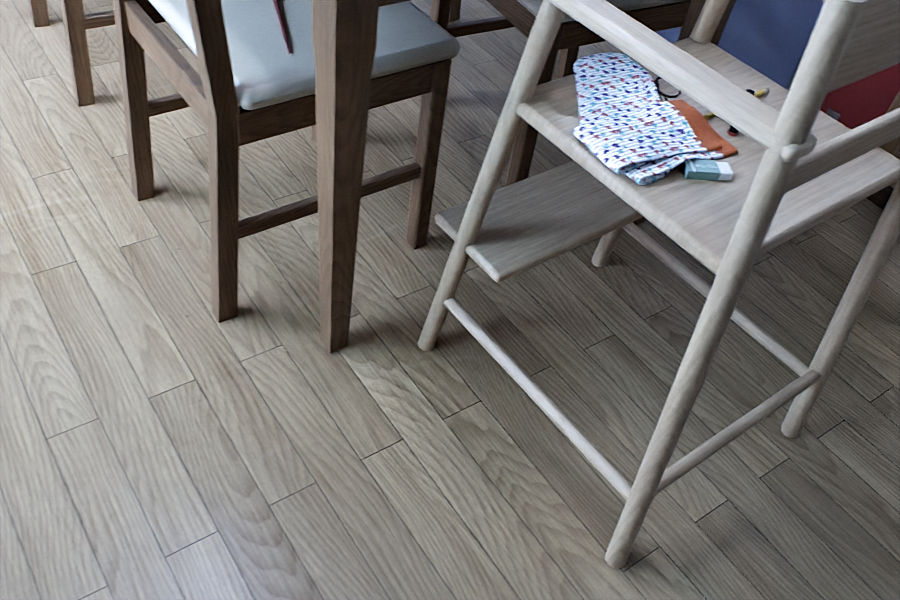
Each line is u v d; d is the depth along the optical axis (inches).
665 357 57.50
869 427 55.30
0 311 53.25
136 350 52.39
